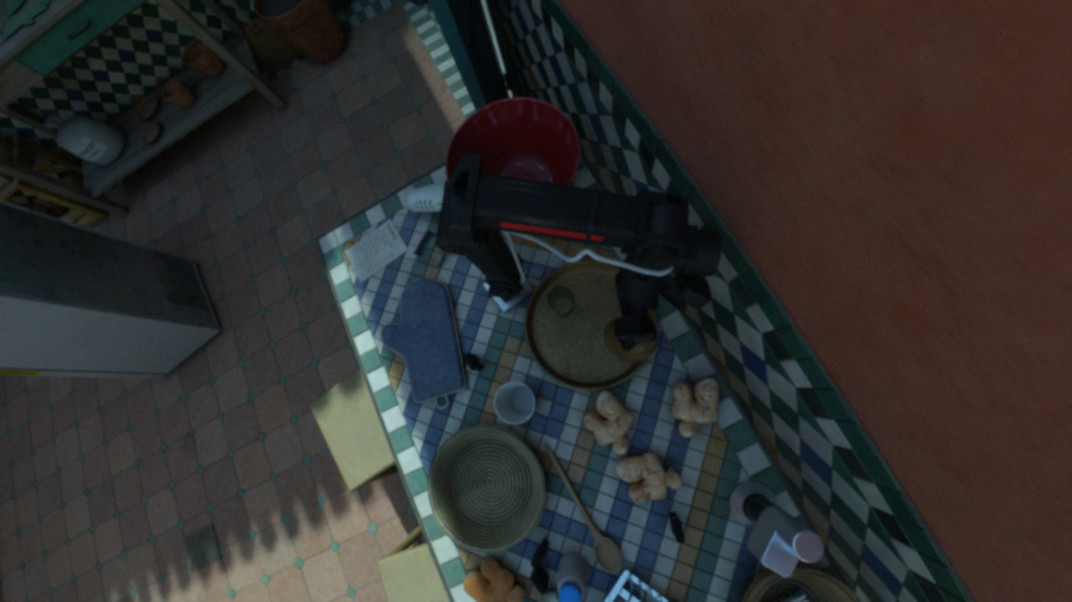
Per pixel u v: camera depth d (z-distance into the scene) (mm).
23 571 1858
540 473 721
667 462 734
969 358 293
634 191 835
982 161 222
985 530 353
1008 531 327
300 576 1573
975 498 349
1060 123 180
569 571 667
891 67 246
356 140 1980
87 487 1882
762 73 354
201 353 1900
